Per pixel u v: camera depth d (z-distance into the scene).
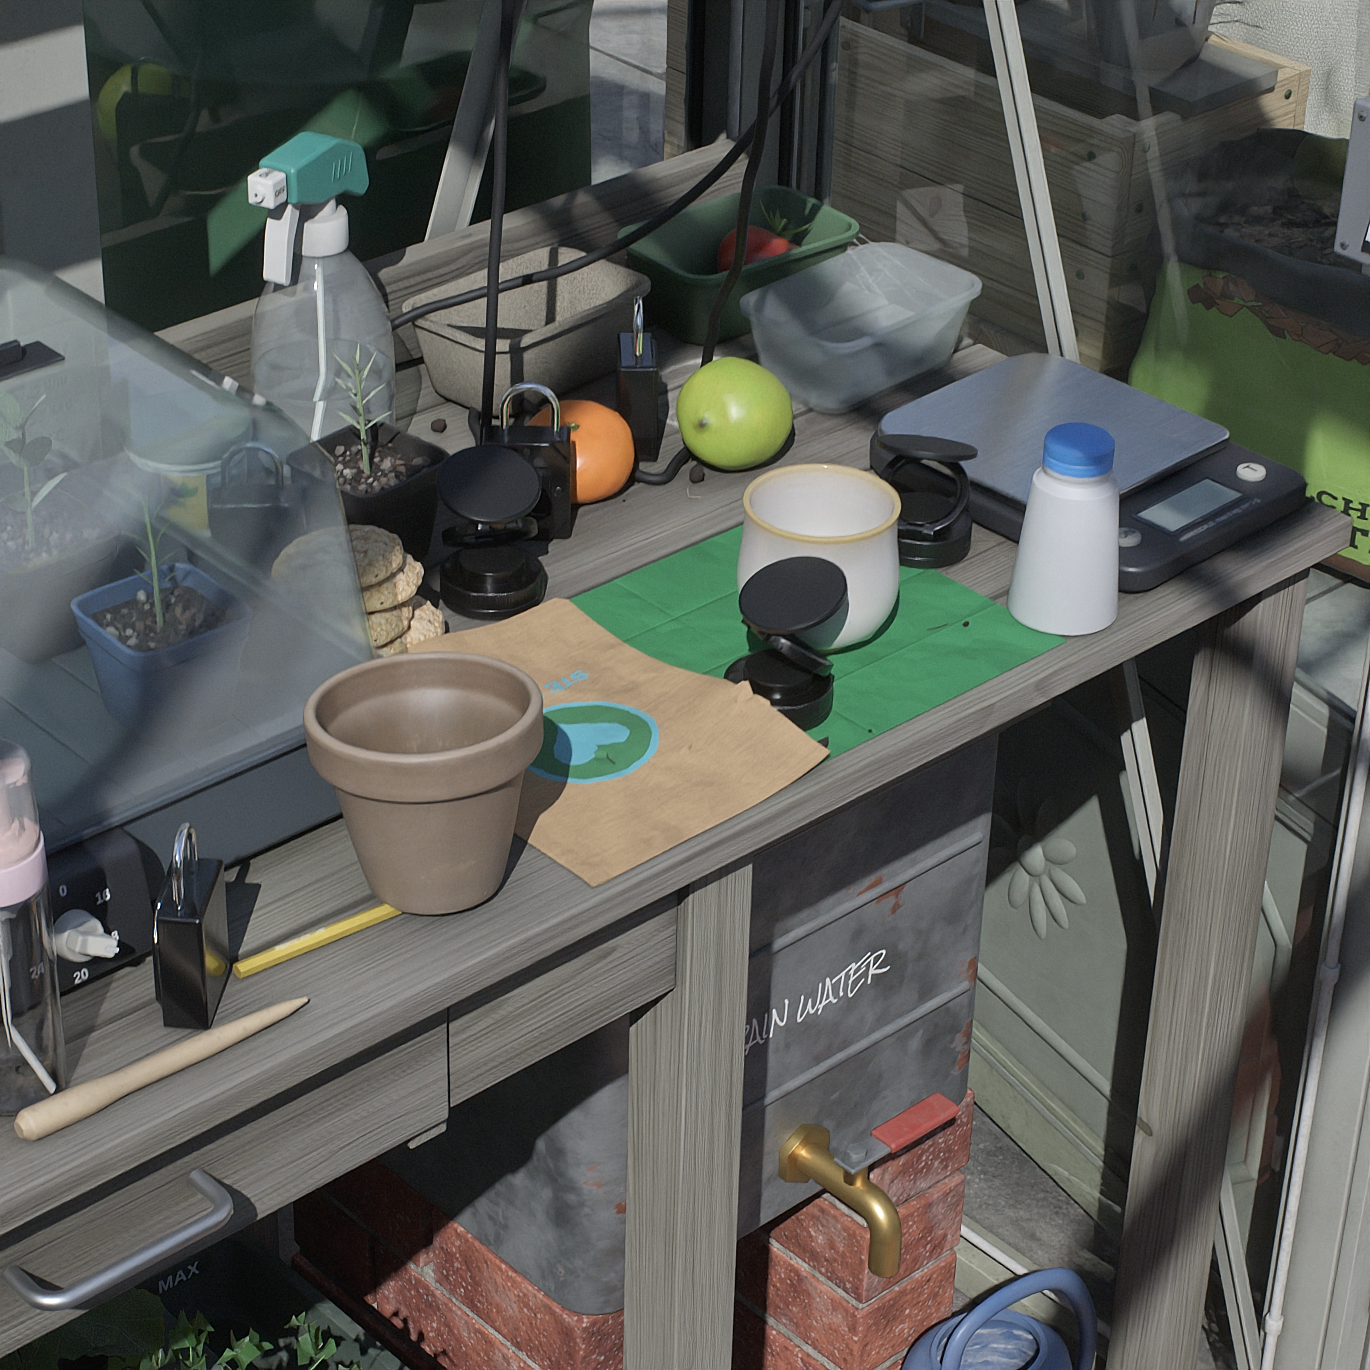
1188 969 2.120
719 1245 1.847
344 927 1.577
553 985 1.661
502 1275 2.130
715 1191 1.822
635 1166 1.825
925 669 1.797
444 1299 2.208
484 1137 2.085
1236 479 1.946
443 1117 1.638
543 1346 2.122
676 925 1.711
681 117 4.054
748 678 1.742
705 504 1.950
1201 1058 2.142
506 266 2.087
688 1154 1.790
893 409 2.058
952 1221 2.338
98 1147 1.446
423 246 2.080
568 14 2.239
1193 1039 2.139
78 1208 1.486
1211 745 2.033
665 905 1.697
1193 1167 2.197
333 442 1.878
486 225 2.110
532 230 2.124
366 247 2.207
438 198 2.098
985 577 1.884
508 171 2.239
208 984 1.507
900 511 1.894
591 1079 1.981
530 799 1.681
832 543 1.745
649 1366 1.889
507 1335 2.153
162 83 2.155
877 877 2.081
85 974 1.528
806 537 1.745
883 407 2.060
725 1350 1.896
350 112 2.156
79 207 1.912
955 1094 2.253
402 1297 2.251
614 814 1.671
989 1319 2.248
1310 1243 2.221
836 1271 2.311
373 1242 2.263
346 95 2.147
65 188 1.899
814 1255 2.324
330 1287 2.323
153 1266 1.537
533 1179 2.057
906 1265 2.319
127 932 1.538
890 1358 2.368
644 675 1.777
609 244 1.985
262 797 1.604
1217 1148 2.209
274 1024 1.523
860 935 2.095
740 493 1.962
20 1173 1.431
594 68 4.675
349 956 1.568
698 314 2.103
